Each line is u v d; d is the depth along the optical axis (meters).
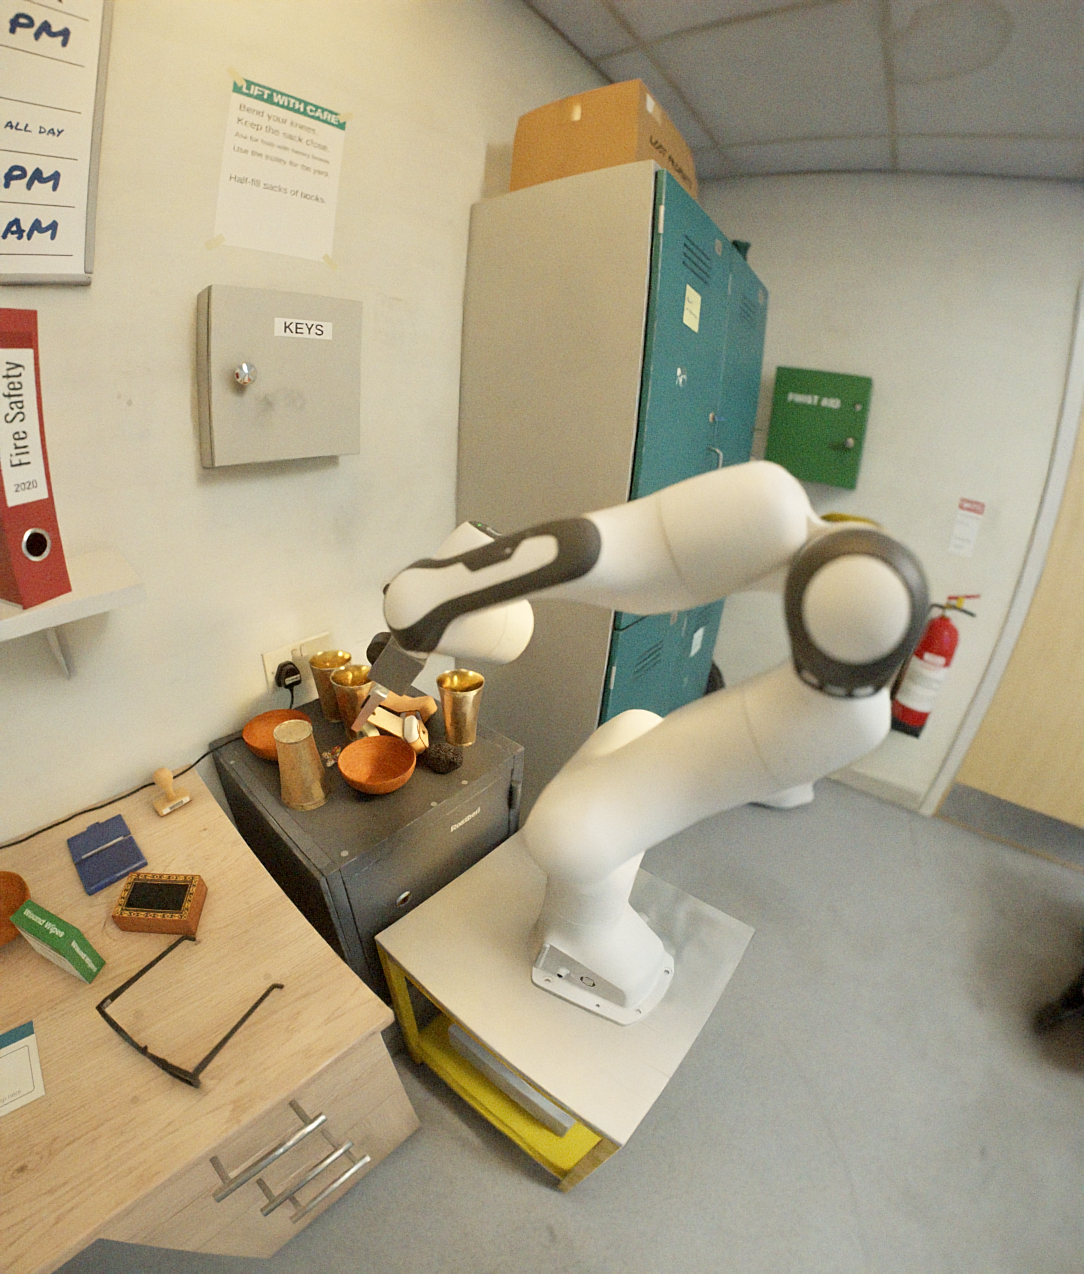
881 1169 0.572
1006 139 0.724
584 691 1.026
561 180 0.714
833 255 1.340
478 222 0.849
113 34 0.295
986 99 0.629
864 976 1.042
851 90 0.782
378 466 0.923
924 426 1.353
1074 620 1.155
